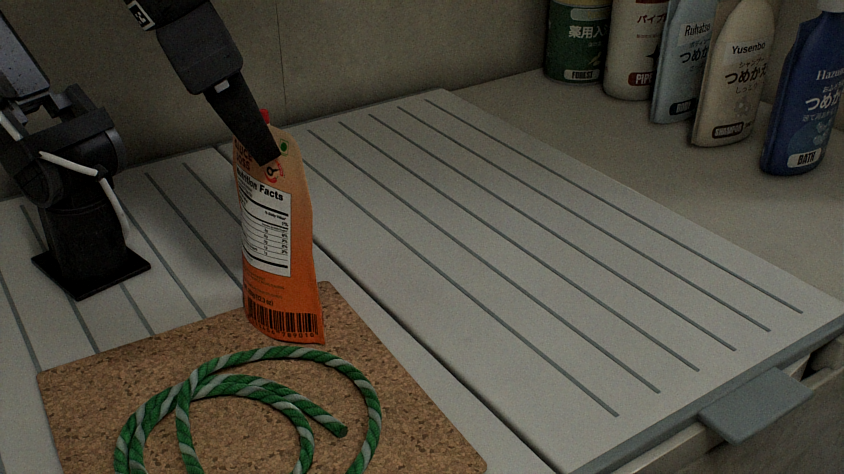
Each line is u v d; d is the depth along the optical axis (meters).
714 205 0.957
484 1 1.235
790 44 1.170
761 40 1.026
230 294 0.785
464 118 1.139
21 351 0.714
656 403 0.657
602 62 1.269
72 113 0.775
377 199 0.943
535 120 1.167
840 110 1.137
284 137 0.632
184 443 0.604
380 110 1.164
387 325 0.744
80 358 0.706
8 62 0.727
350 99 1.177
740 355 0.707
